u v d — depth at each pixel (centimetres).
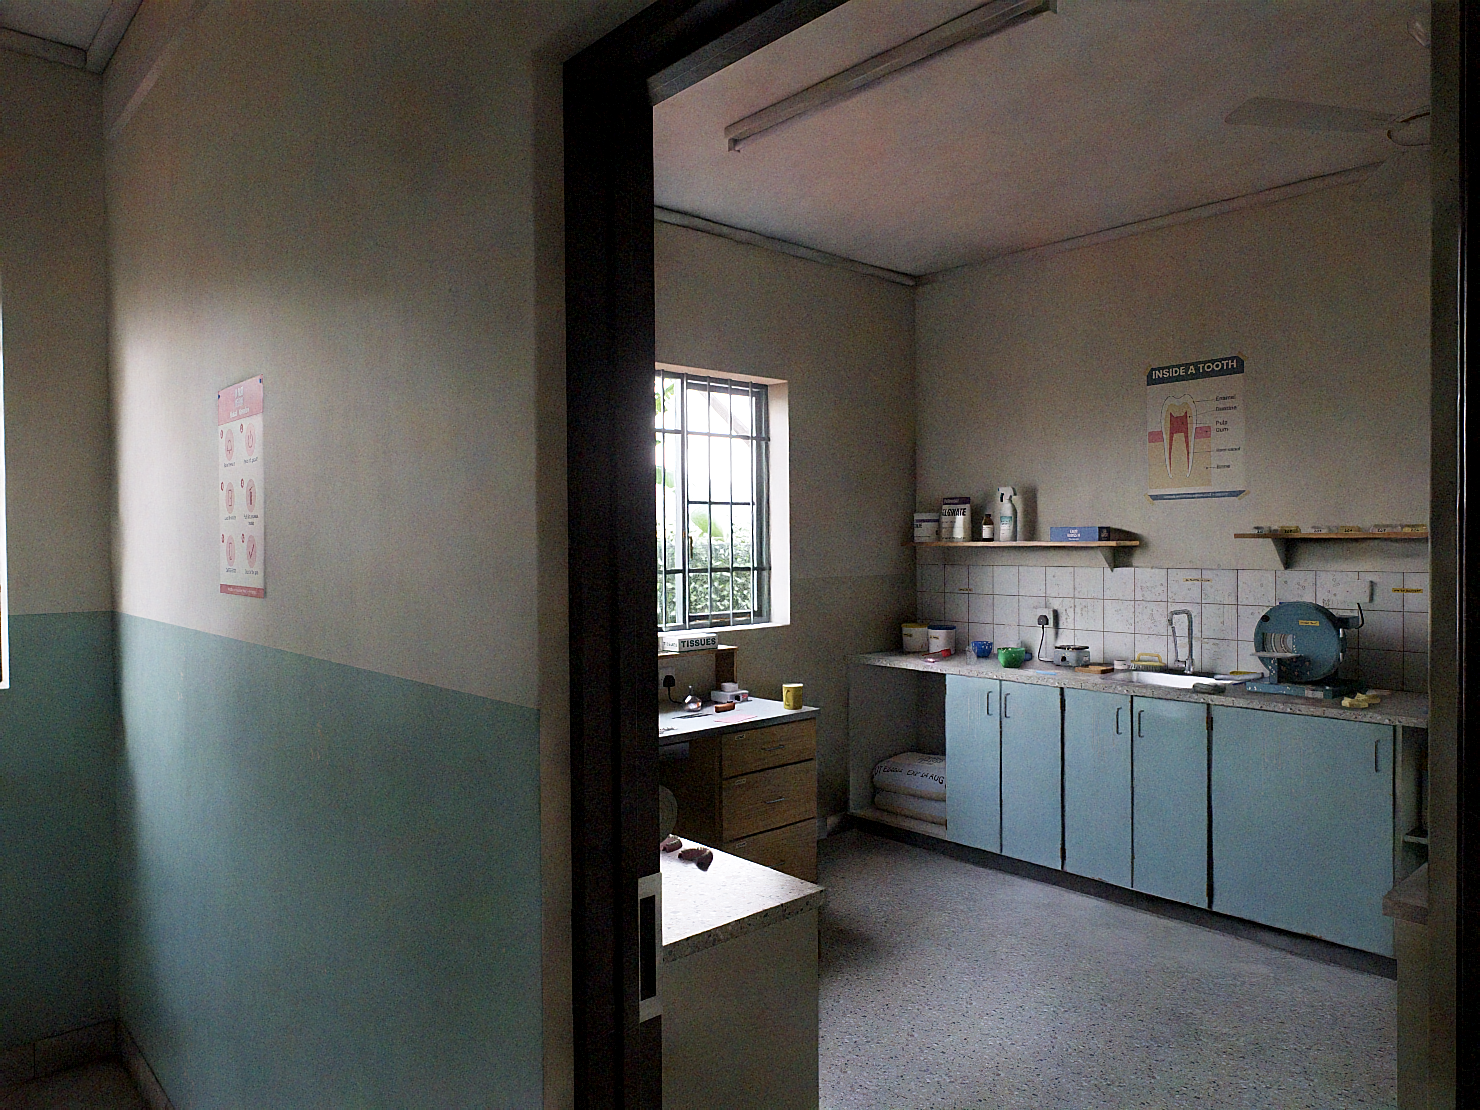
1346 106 327.7
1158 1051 288.7
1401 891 171.1
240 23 192.6
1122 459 457.6
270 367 182.8
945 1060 284.7
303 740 173.1
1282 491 407.2
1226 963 347.7
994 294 506.6
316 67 163.1
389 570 144.9
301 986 176.0
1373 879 331.5
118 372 280.4
